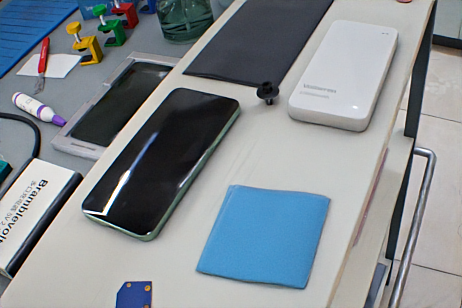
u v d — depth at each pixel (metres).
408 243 0.687
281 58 0.434
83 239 0.312
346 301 0.596
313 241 0.303
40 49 0.626
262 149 0.362
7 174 0.460
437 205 1.373
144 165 0.344
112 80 0.541
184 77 0.426
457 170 1.458
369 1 0.505
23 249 0.358
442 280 1.215
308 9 0.490
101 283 0.289
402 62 0.429
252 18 0.483
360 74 0.393
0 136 0.504
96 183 0.335
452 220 1.337
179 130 0.367
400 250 1.280
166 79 0.426
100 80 0.562
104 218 0.314
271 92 0.383
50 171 0.416
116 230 0.315
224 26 0.477
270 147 0.363
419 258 1.261
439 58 1.840
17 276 0.292
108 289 0.286
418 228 0.705
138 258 0.302
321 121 0.372
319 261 0.298
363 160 0.352
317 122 0.375
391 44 0.422
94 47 0.571
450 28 1.750
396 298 0.630
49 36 0.649
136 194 0.327
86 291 0.285
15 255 0.354
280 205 0.321
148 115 0.394
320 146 0.363
